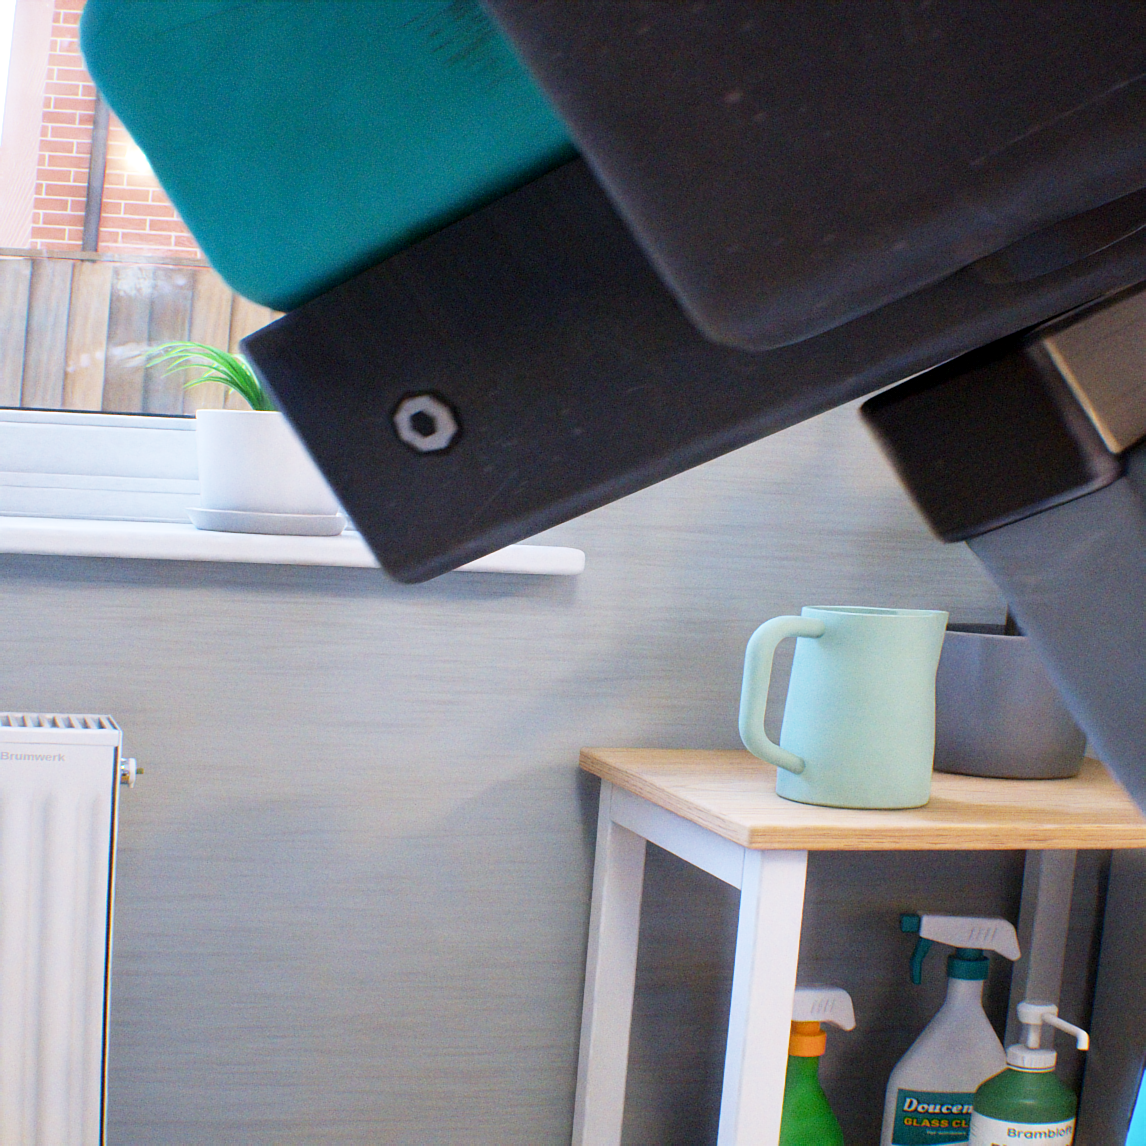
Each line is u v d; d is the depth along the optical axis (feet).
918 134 0.294
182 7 0.427
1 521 5.843
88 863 5.440
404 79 0.409
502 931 6.143
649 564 6.169
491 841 6.116
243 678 5.911
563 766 6.151
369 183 0.421
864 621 5.137
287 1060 6.017
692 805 5.192
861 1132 6.469
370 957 6.055
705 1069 6.327
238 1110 5.993
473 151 0.409
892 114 0.294
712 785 5.435
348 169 0.422
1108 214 0.296
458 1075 6.143
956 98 0.289
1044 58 0.282
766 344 0.321
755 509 6.234
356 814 6.015
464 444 0.435
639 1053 6.273
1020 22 0.281
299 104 0.422
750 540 6.237
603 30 0.310
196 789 5.901
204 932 5.934
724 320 0.318
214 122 0.433
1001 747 5.786
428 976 6.100
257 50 0.422
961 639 5.793
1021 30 0.282
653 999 6.270
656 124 0.311
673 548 6.183
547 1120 6.219
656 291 0.403
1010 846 5.008
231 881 5.943
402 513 0.447
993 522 0.429
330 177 0.424
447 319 0.426
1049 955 6.318
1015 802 5.376
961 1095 5.999
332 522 5.934
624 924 5.984
